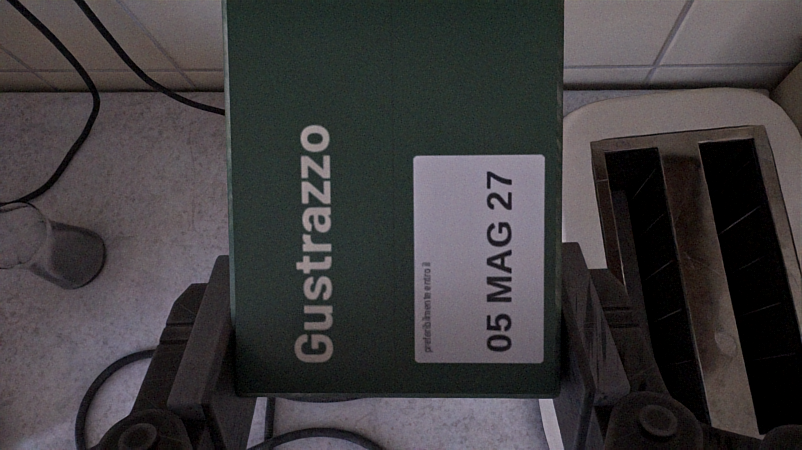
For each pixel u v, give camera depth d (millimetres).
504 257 107
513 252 107
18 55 630
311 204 108
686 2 509
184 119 653
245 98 107
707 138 403
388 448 550
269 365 110
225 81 108
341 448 554
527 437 544
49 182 640
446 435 549
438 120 106
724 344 369
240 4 106
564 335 111
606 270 125
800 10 514
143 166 643
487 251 108
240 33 106
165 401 104
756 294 416
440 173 107
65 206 638
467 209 107
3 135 665
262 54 107
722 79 622
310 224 108
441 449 547
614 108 415
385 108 106
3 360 600
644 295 463
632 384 103
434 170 107
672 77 621
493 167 106
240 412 114
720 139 402
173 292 604
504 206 107
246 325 110
